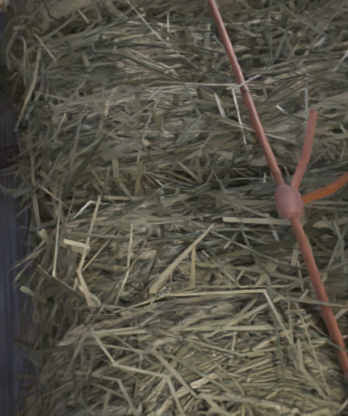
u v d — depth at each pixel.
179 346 0.412
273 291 0.437
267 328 0.420
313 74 0.577
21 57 0.701
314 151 0.541
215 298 0.446
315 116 0.504
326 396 0.392
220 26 0.637
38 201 0.574
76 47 0.650
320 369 0.404
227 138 0.555
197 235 0.490
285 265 0.463
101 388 0.408
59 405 0.410
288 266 0.463
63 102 0.620
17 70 0.708
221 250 0.485
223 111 0.564
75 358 0.426
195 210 0.510
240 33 0.673
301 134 0.549
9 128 1.251
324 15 0.675
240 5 0.695
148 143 0.559
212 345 0.413
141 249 0.489
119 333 0.422
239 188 0.511
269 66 0.620
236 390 0.393
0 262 1.055
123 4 0.680
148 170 0.545
